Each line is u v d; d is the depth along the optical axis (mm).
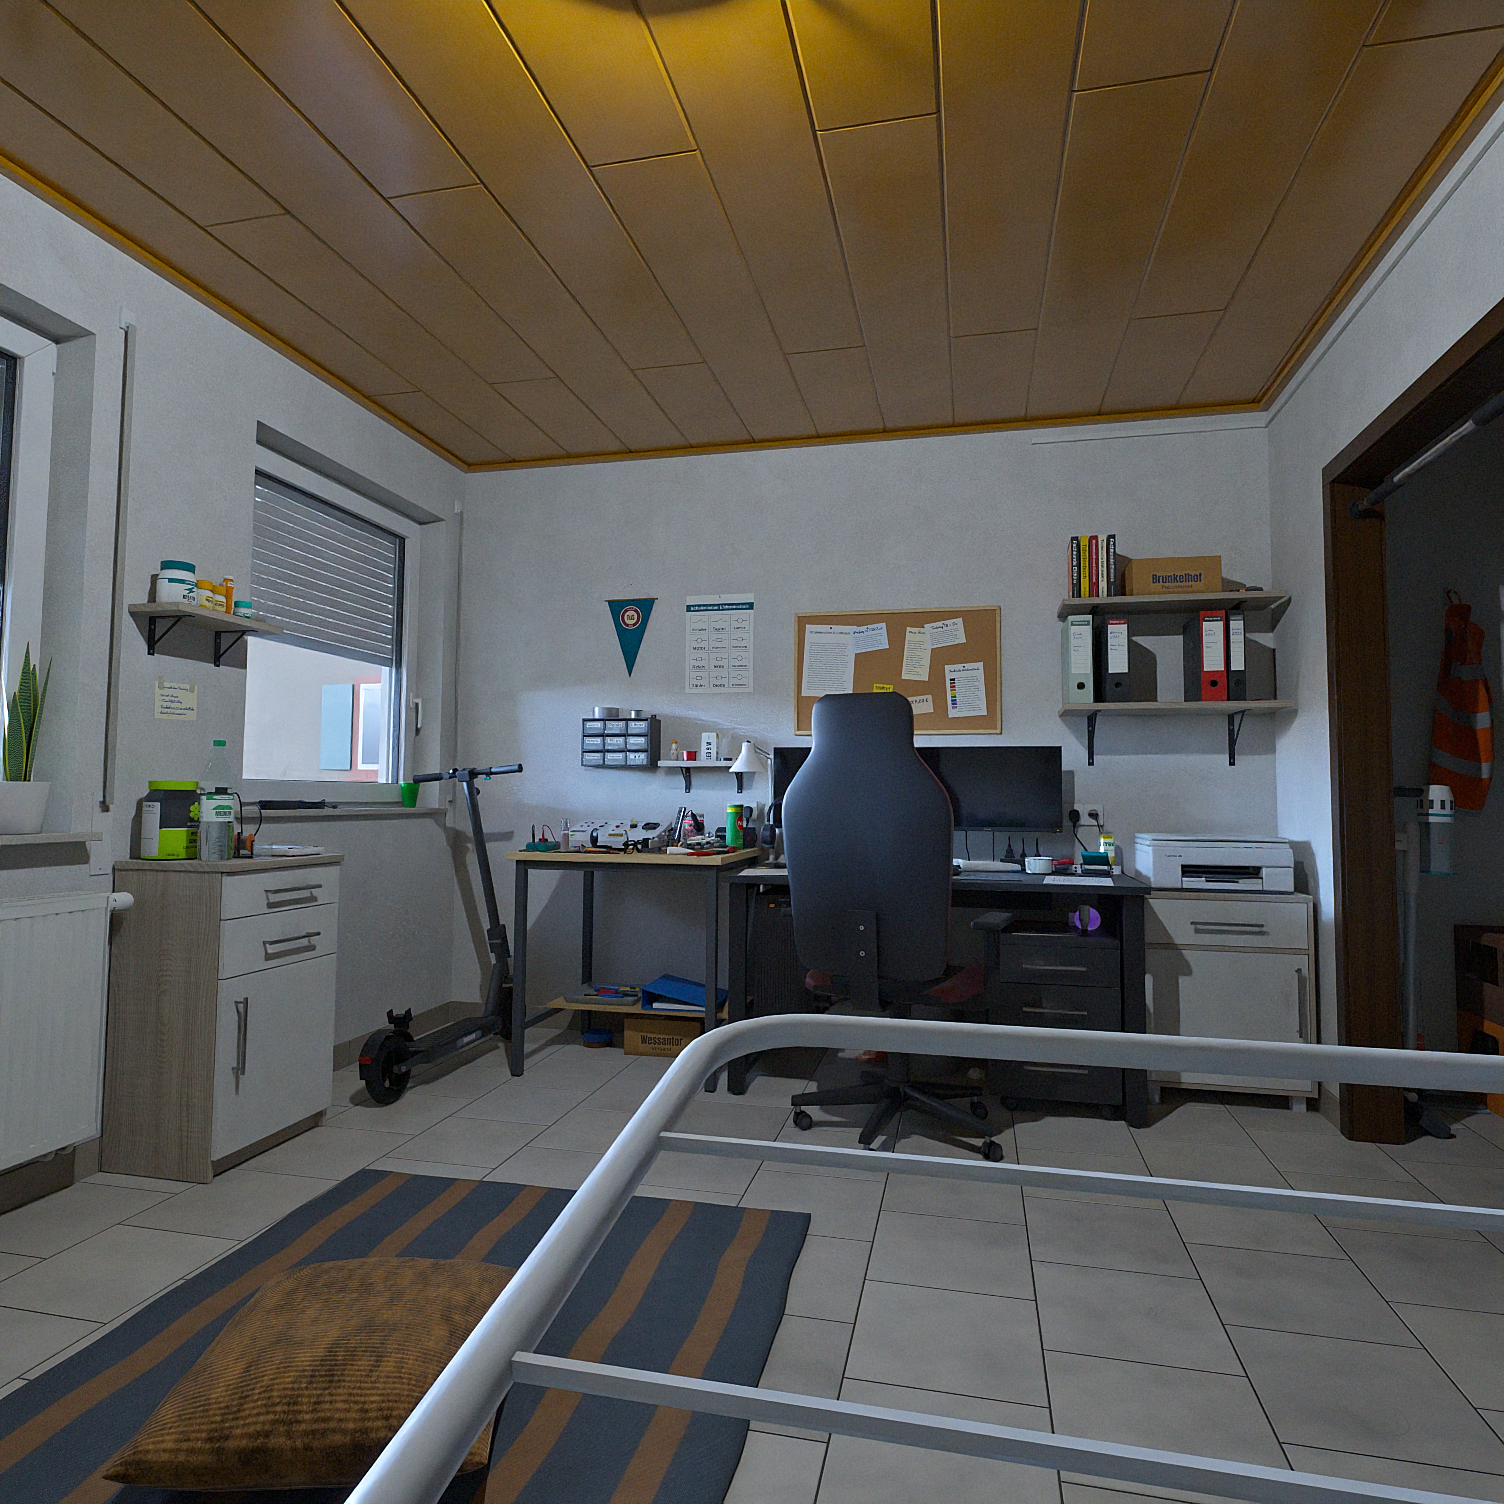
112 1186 2404
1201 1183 192
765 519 4001
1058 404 3584
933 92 2008
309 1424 1321
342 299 2867
